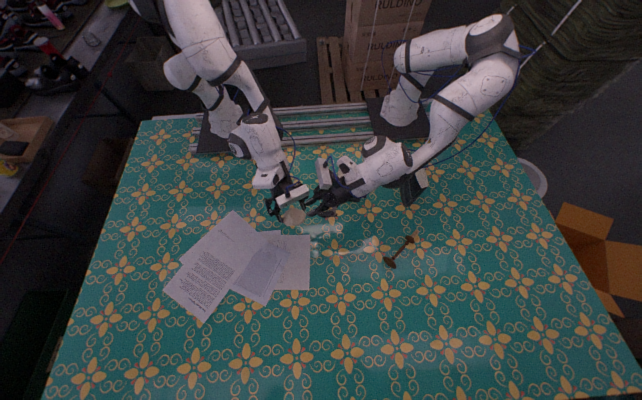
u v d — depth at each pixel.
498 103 1.882
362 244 0.940
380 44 1.997
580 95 1.652
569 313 0.819
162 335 0.801
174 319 0.823
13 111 1.459
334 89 2.626
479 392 0.722
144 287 0.873
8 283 1.698
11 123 1.390
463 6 3.430
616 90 2.573
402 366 0.754
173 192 1.059
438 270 0.891
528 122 1.875
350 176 0.651
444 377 0.740
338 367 0.755
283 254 0.923
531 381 0.733
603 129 2.317
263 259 0.914
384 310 0.829
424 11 1.820
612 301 1.377
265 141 0.607
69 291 1.442
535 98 1.652
